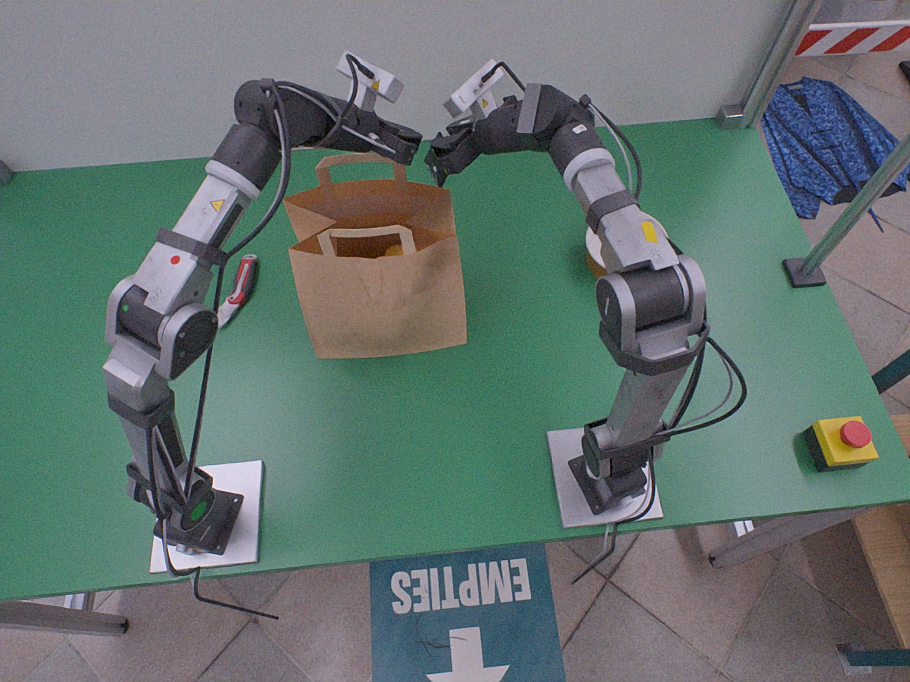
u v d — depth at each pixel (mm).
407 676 1511
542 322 1079
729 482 941
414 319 963
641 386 638
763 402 1004
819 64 2608
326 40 1070
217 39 1047
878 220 2197
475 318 1083
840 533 1674
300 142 654
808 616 1575
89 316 1087
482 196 1219
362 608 1587
